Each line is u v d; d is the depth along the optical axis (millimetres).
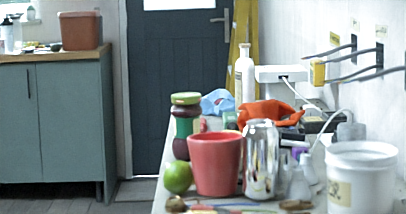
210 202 1201
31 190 4677
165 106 4841
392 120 1370
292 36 2843
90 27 4154
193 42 4775
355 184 1045
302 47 2574
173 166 1232
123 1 4709
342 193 1060
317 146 1579
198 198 1215
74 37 4168
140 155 4880
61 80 4183
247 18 3972
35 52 4210
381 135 1460
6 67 4164
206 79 4817
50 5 4683
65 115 4217
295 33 2751
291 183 1193
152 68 4798
